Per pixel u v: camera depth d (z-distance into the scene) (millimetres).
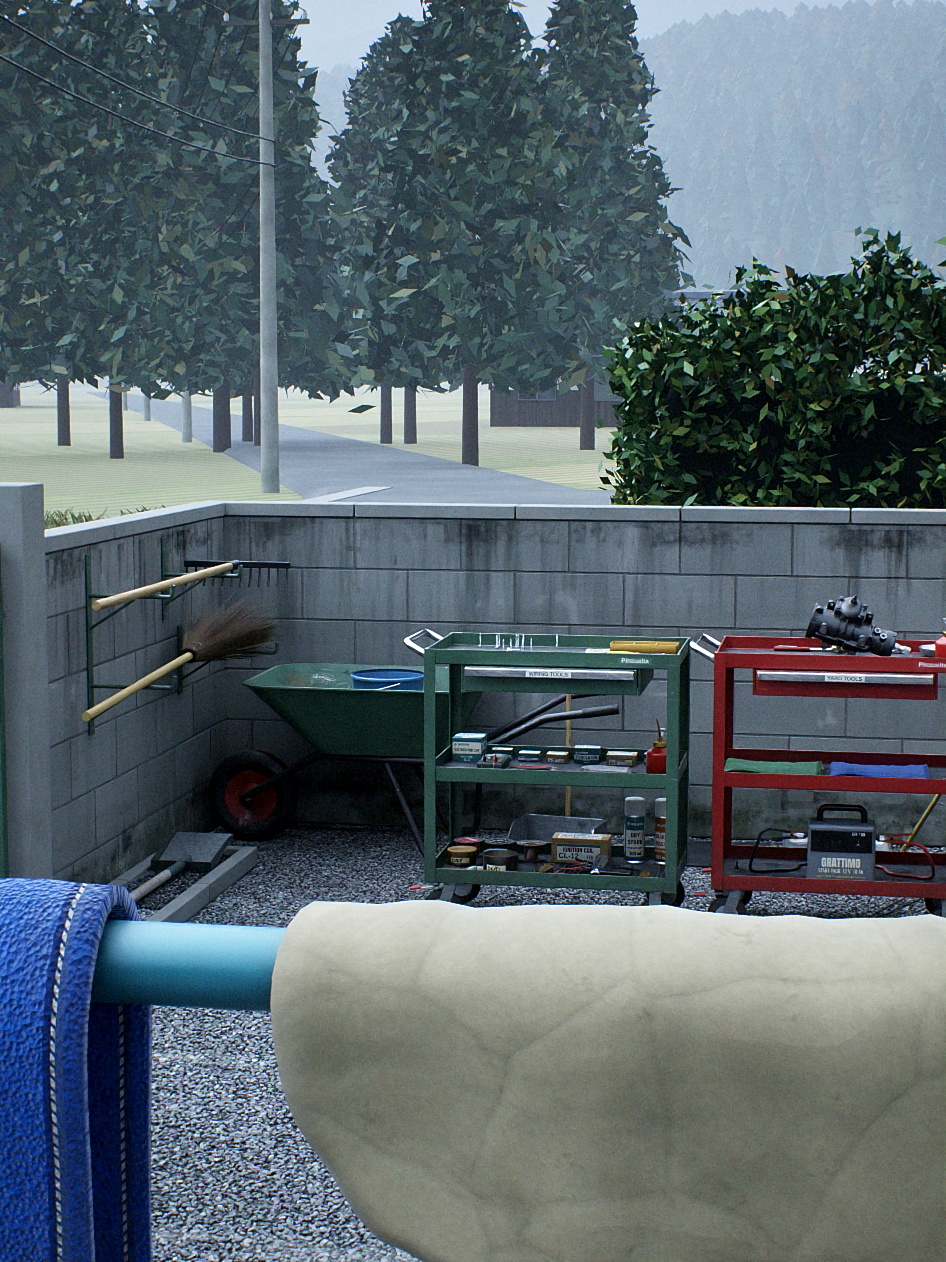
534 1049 721
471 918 748
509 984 725
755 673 6255
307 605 7919
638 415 9229
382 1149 747
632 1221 729
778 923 733
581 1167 727
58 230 49441
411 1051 735
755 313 8935
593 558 7712
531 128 44312
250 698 8000
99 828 6703
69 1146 749
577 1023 718
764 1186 722
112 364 49697
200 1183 4427
